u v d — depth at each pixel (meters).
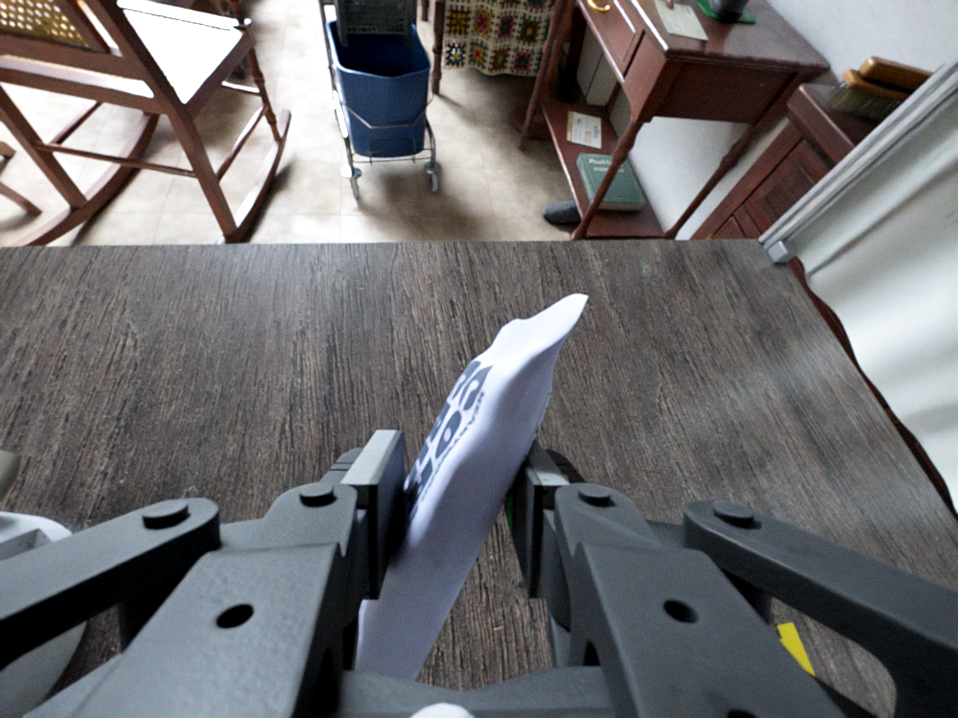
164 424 0.282
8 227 1.234
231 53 1.110
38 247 0.335
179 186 1.409
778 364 0.386
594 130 1.562
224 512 0.261
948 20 0.680
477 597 0.258
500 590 0.262
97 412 0.279
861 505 0.327
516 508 0.084
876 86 0.463
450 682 0.235
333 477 0.078
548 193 1.669
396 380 0.322
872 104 0.482
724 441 0.337
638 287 0.408
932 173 0.344
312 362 0.320
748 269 0.445
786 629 0.274
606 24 1.025
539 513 0.068
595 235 1.280
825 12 0.870
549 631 0.062
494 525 0.280
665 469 0.318
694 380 0.363
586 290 0.397
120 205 1.334
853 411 0.371
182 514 0.051
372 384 0.318
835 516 0.319
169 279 0.337
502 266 0.396
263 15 2.024
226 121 1.605
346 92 1.242
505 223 1.548
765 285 0.437
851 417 0.368
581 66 1.965
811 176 0.525
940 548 0.319
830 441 0.352
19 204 1.236
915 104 0.327
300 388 0.308
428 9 2.301
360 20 1.221
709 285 0.424
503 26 1.661
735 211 0.648
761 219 0.600
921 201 0.347
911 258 0.364
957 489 0.340
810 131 0.504
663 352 0.373
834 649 0.273
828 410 0.368
